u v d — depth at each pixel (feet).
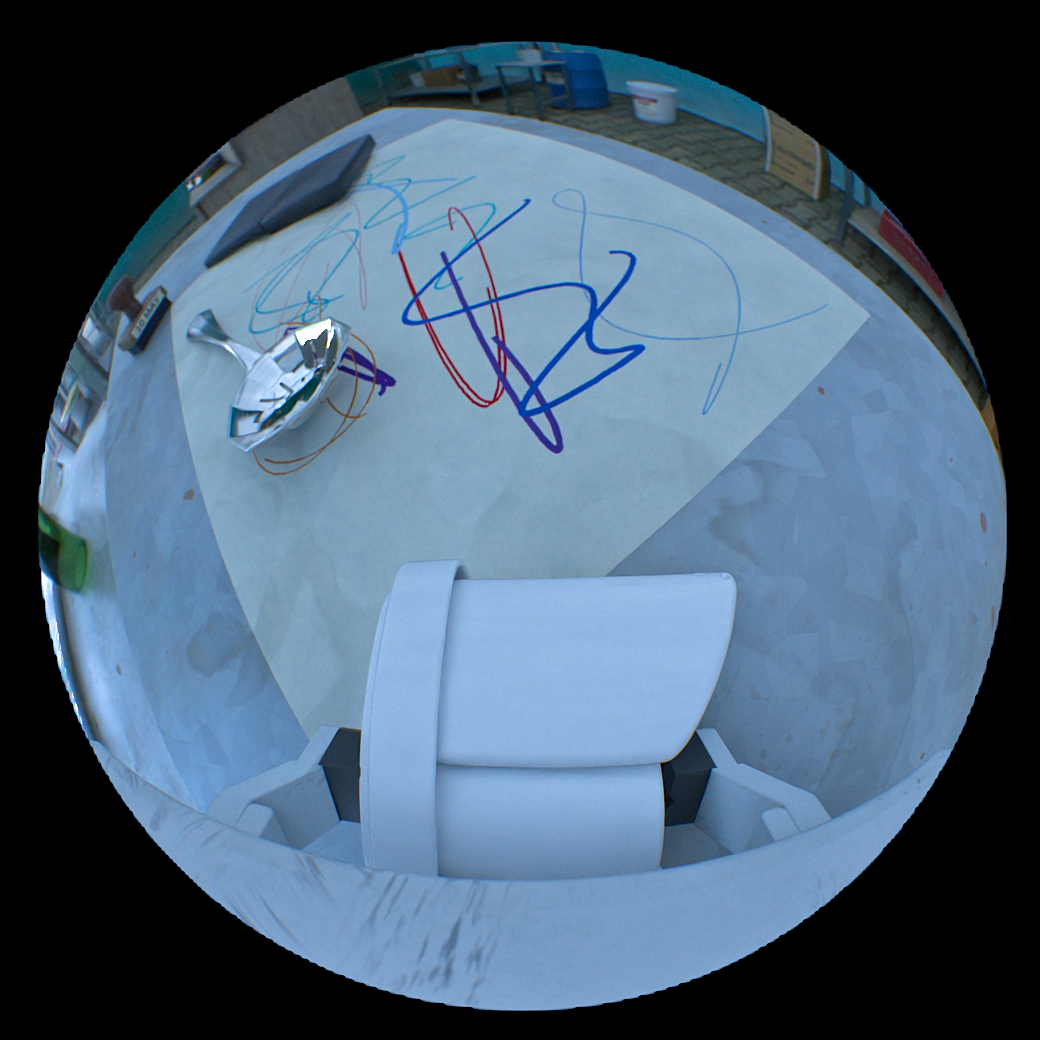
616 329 0.528
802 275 0.521
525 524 0.467
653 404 0.487
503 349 0.544
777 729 0.360
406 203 0.718
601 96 5.686
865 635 0.368
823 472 0.430
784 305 0.506
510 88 7.392
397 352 0.573
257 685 0.459
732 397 0.474
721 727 0.373
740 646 0.394
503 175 0.702
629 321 0.529
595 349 0.522
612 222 0.603
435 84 7.117
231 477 0.562
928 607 0.355
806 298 0.506
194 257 0.924
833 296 0.502
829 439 0.440
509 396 0.519
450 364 0.550
